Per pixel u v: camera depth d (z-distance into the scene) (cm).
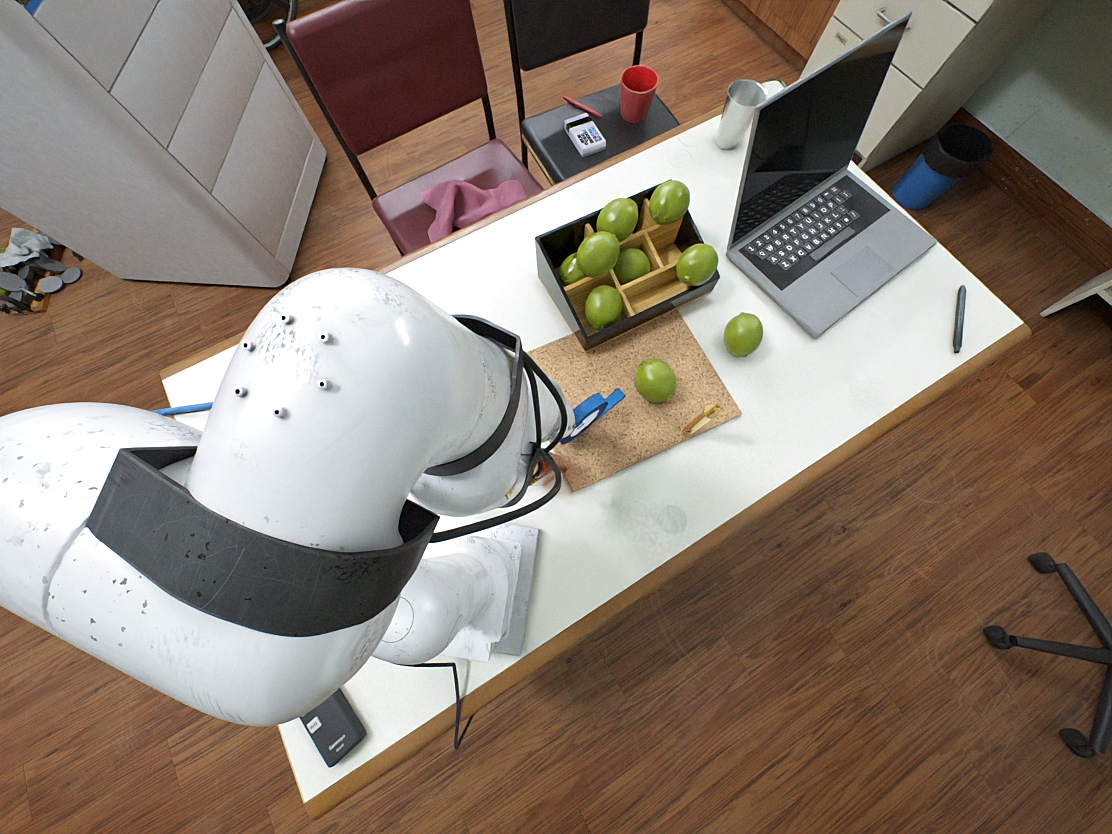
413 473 13.9
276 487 11.1
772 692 118.2
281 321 11.5
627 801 110.6
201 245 134.5
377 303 12.4
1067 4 137.0
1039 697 117.7
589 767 112.9
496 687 53.6
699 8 208.1
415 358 12.6
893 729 115.4
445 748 114.3
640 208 68.1
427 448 13.9
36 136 98.7
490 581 48.6
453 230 106.4
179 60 109.9
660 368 60.0
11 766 113.3
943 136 155.8
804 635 122.6
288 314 11.6
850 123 68.1
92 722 116.3
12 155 104.6
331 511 11.6
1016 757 113.4
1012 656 120.8
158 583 11.3
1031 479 136.4
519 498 34.4
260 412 11.2
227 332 153.4
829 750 114.0
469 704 53.0
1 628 123.6
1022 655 120.9
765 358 67.6
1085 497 134.6
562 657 121.0
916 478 136.5
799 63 192.7
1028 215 168.8
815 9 172.9
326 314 11.8
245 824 109.3
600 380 66.0
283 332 11.6
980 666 120.0
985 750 113.9
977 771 112.5
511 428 24.6
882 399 65.4
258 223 140.7
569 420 44.5
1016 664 120.2
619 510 60.3
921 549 129.8
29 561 11.8
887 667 120.0
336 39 80.2
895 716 116.4
